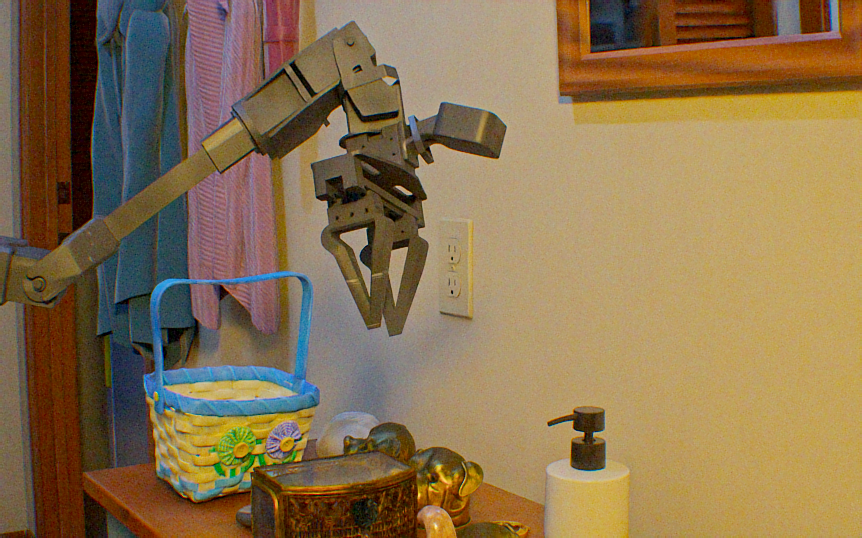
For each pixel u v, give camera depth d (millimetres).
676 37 1061
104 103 2123
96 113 2142
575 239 1217
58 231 3220
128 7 2027
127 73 2020
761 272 1004
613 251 1168
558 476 1014
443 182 1421
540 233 1267
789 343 980
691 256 1076
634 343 1149
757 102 996
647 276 1128
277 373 1375
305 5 1705
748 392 1023
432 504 1148
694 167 1066
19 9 3155
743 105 1010
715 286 1052
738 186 1021
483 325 1366
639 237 1135
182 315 2079
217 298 1873
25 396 3361
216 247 1764
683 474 1098
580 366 1221
